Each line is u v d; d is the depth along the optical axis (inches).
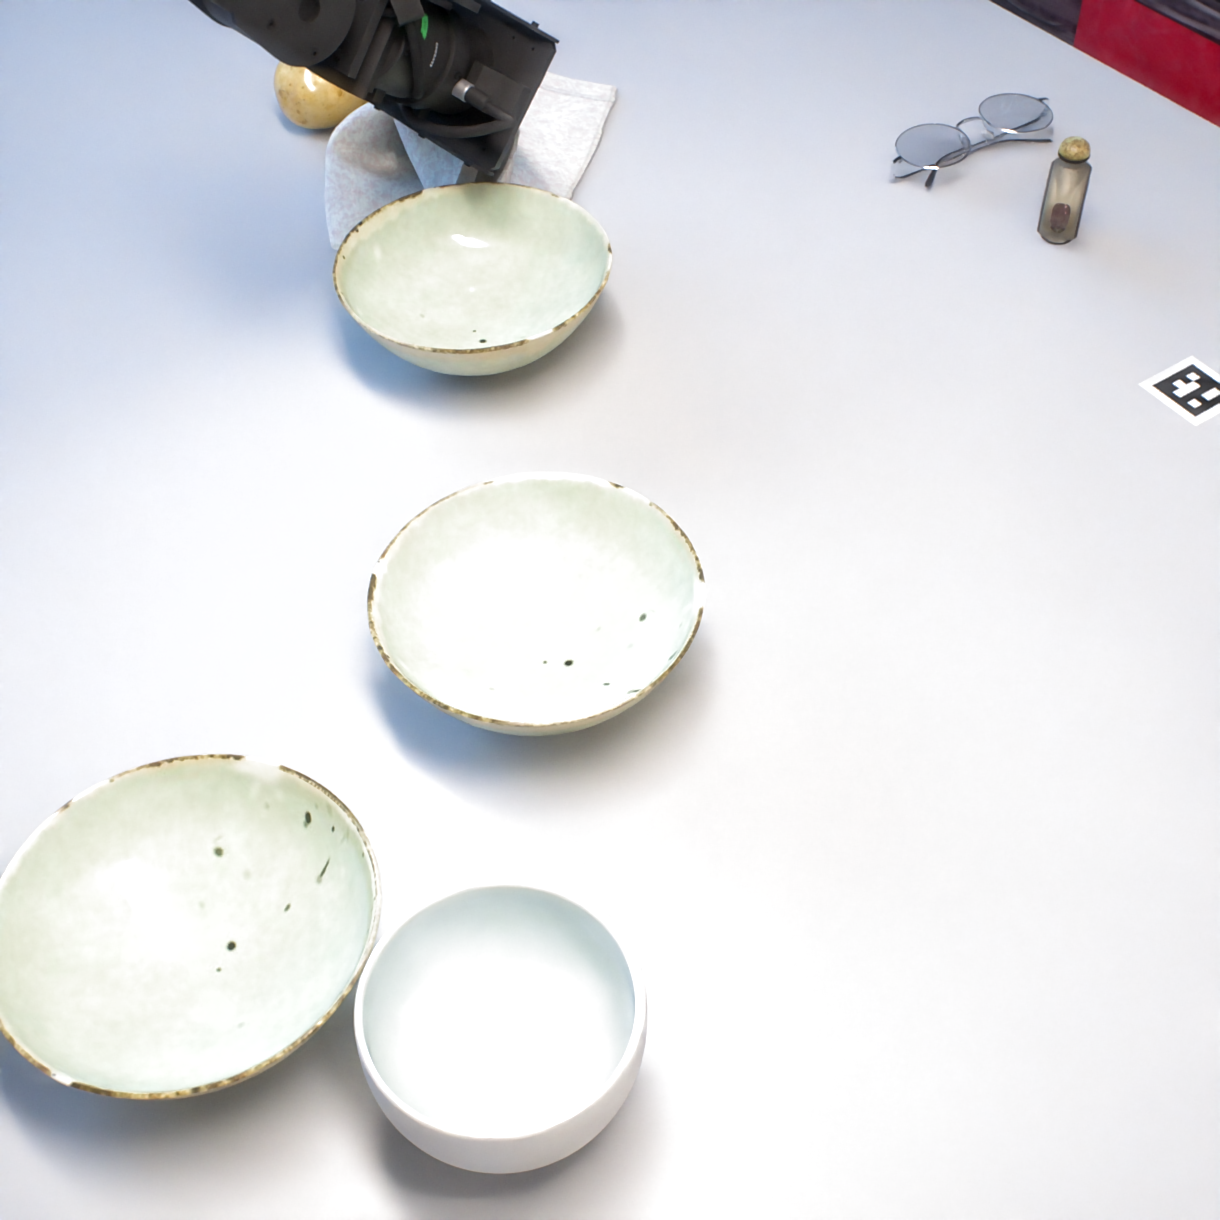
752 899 29.94
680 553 32.74
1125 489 36.65
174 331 41.06
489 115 39.34
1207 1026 28.10
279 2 33.03
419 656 32.35
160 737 32.68
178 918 29.25
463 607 33.61
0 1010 26.25
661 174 45.06
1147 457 37.31
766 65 48.61
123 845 29.39
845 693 33.03
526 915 27.50
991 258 42.27
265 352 40.44
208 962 28.81
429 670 32.20
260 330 41.01
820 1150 26.81
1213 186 44.12
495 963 27.96
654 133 46.39
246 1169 26.82
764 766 31.89
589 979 27.51
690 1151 26.85
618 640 33.10
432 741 32.47
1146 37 57.55
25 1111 27.56
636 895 30.05
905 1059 27.82
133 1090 26.01
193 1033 27.74
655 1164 26.72
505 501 34.06
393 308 39.90
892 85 47.75
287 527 36.45
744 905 29.86
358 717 32.90
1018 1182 26.39
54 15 51.46
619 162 45.48
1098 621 34.13
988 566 35.22
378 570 32.30
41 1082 27.90
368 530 36.34
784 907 29.82
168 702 33.26
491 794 31.60
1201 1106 27.16
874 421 38.31
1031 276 41.74
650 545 33.46
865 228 43.23
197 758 29.34
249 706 33.15
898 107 46.98
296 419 38.80
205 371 40.02
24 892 28.08
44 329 41.22
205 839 29.72
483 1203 26.36
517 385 39.42
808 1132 27.02
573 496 34.03
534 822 31.15
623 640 33.04
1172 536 35.68
